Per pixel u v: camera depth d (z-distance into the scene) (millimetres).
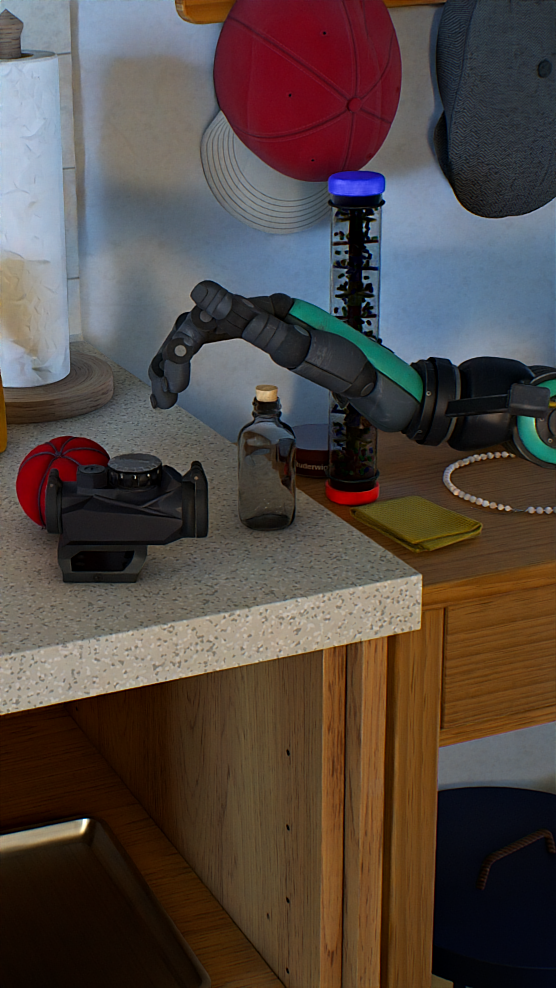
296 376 1773
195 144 1663
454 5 1639
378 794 1211
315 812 1234
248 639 1090
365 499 1569
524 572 1429
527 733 2011
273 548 1170
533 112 1641
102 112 1623
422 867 1502
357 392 1222
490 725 1488
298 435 1673
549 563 1436
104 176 1643
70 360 1540
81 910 1430
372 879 1232
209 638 1080
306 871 1264
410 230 1767
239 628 1085
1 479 1320
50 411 1441
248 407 1766
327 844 1235
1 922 1420
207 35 1635
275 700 1272
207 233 1694
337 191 1488
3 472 1335
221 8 1611
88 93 1614
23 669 1044
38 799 1605
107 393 1482
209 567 1145
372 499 1574
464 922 1713
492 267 1811
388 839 1488
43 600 1109
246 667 1314
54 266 1450
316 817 1234
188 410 1744
